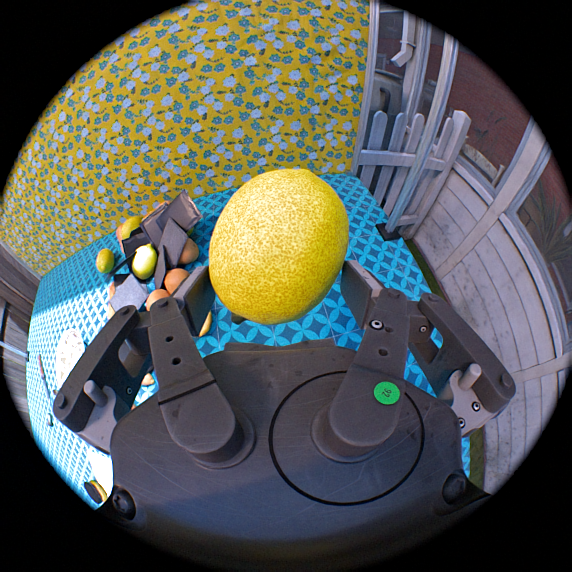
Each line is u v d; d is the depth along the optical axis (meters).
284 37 0.196
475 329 0.930
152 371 0.350
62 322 0.394
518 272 0.526
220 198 0.601
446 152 0.729
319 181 0.091
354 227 0.520
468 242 0.898
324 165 0.613
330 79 0.326
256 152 0.523
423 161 0.288
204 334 0.376
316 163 0.601
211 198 0.605
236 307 0.090
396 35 0.380
